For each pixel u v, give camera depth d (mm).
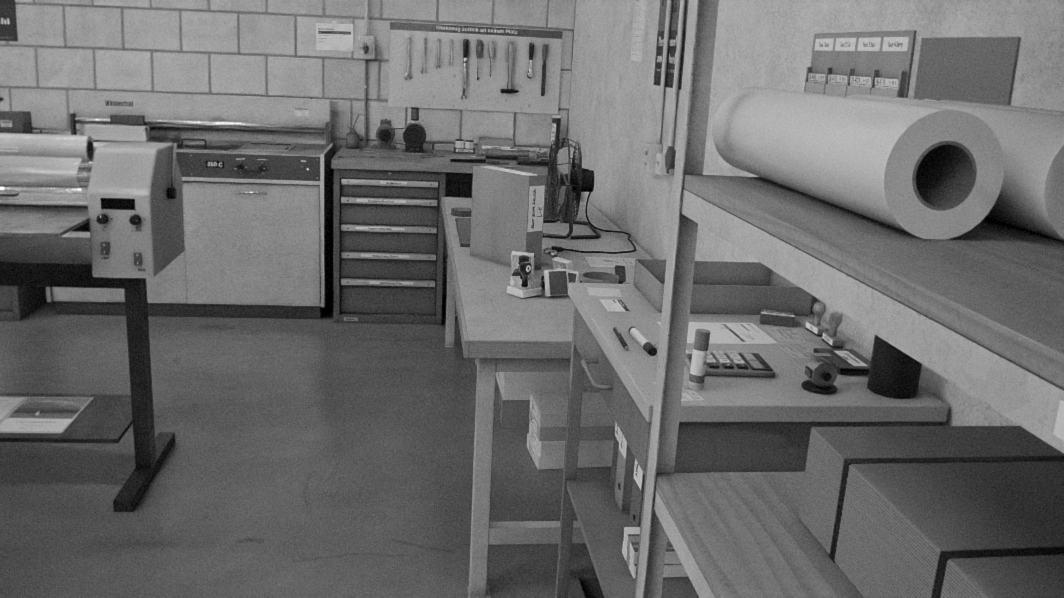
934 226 747
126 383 4003
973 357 517
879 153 742
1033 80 1369
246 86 5341
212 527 2857
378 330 4971
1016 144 786
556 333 2446
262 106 5237
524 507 3108
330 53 5352
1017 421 476
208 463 3292
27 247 2954
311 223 4951
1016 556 788
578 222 4068
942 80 1605
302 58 5343
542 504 3136
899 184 734
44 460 3229
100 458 3274
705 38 1064
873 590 906
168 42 5226
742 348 1814
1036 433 461
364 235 4988
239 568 2642
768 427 1538
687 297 1142
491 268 3147
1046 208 744
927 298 566
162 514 2915
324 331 4900
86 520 2846
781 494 1150
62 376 4038
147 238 2784
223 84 5322
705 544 1020
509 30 5431
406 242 5025
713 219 980
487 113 5550
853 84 1923
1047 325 497
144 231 2778
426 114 5507
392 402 3969
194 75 5289
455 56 5431
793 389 1595
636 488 2059
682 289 1138
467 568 2717
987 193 745
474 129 5565
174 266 4918
